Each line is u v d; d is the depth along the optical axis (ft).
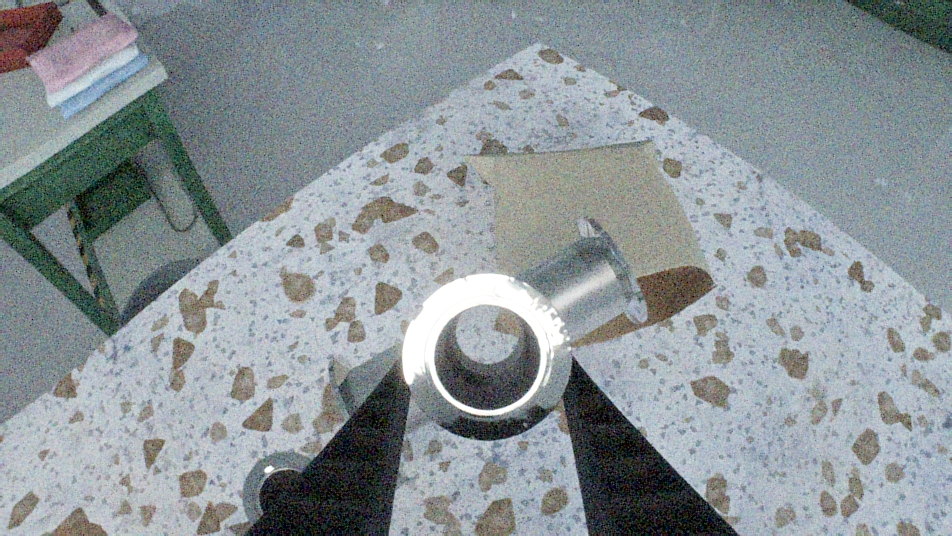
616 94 2.202
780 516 1.217
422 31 7.530
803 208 1.844
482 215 1.825
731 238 1.763
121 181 5.107
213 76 7.137
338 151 6.076
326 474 0.447
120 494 1.244
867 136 6.368
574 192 1.605
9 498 1.220
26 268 5.164
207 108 6.687
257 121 6.455
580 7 7.949
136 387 1.447
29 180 2.640
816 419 1.373
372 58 7.152
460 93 2.204
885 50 7.889
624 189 1.613
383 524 0.424
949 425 1.318
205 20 8.241
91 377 1.456
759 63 7.224
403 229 1.794
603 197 1.589
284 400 1.447
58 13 3.462
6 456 1.288
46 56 2.597
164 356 1.514
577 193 1.602
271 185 5.795
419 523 1.258
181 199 4.928
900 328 1.530
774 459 1.316
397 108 6.494
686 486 0.403
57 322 4.738
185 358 1.513
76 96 2.620
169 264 3.512
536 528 1.249
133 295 3.361
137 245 4.601
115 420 1.377
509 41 7.335
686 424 1.396
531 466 1.345
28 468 1.269
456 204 1.854
